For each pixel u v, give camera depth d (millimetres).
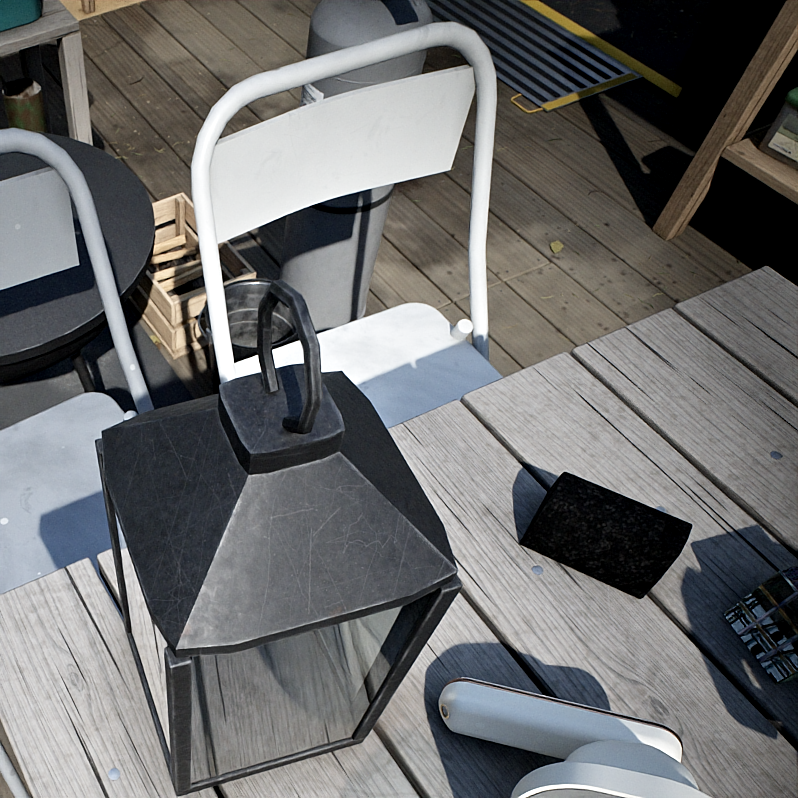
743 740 473
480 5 2360
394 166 940
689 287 1716
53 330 1126
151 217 1246
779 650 480
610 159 1960
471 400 621
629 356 633
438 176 1967
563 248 1806
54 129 2177
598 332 1666
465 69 859
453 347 1043
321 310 1596
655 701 489
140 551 314
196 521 294
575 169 1949
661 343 638
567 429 600
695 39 2019
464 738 484
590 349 640
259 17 2419
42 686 519
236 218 907
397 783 473
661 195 1878
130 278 1175
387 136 903
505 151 2001
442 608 325
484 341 1040
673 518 507
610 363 631
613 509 511
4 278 894
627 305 1701
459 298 1746
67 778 487
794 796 455
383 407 998
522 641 514
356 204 1388
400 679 394
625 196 1885
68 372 1695
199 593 290
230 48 2337
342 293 1559
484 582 538
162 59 2332
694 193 1693
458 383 1011
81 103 1538
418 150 930
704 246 1780
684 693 490
